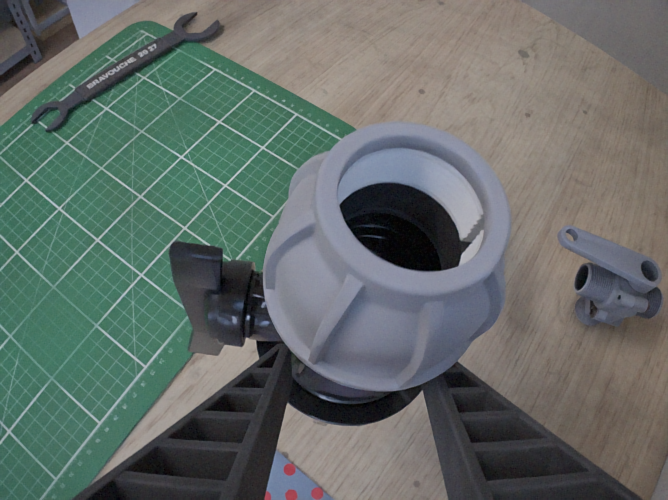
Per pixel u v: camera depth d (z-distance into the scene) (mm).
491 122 452
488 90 473
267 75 447
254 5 497
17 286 324
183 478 81
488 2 552
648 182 445
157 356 316
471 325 104
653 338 365
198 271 136
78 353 309
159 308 331
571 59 521
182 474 93
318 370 119
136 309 329
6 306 316
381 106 444
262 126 414
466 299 99
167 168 384
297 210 107
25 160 374
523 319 360
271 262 111
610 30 975
